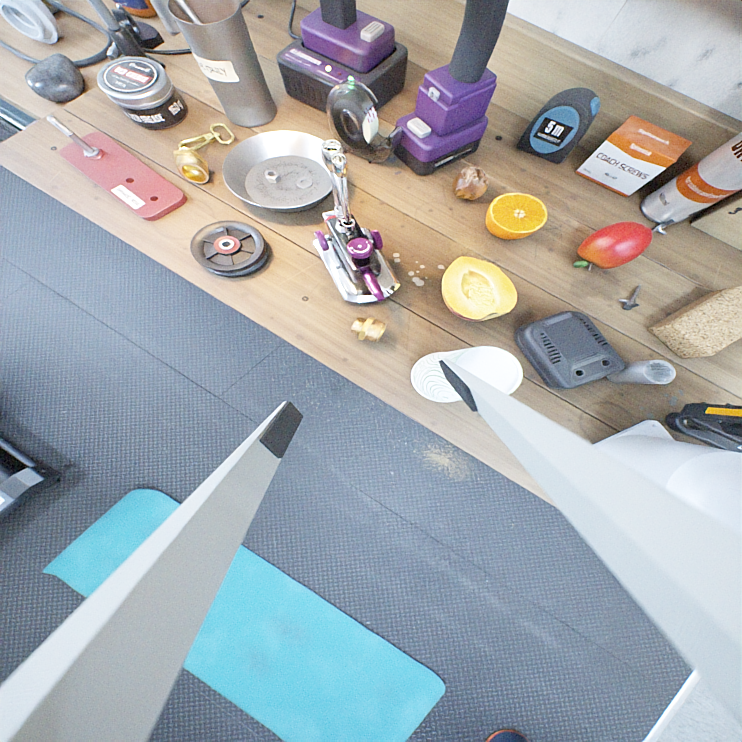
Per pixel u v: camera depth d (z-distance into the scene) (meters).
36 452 1.108
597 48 0.277
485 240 0.316
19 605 1.013
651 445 0.239
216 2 0.260
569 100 0.273
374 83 0.307
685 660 1.016
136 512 1.066
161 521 1.063
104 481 1.093
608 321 0.301
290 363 1.189
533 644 1.018
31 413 1.134
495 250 0.314
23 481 0.950
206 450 1.120
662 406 0.285
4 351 1.178
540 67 0.298
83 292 1.230
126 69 0.301
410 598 1.038
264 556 1.055
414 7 0.311
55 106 0.398
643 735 0.974
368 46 0.285
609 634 1.027
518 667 1.004
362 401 1.165
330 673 0.986
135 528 1.059
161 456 1.113
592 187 0.331
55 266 1.250
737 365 0.294
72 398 1.148
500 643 1.016
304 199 0.308
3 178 1.325
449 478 1.116
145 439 1.124
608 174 0.315
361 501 1.095
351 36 0.287
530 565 1.064
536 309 0.302
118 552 1.042
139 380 1.165
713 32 0.234
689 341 0.272
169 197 0.310
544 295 0.305
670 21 0.241
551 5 0.269
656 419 0.283
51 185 0.319
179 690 0.975
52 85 0.373
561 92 0.282
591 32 0.270
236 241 0.288
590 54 0.277
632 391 0.288
